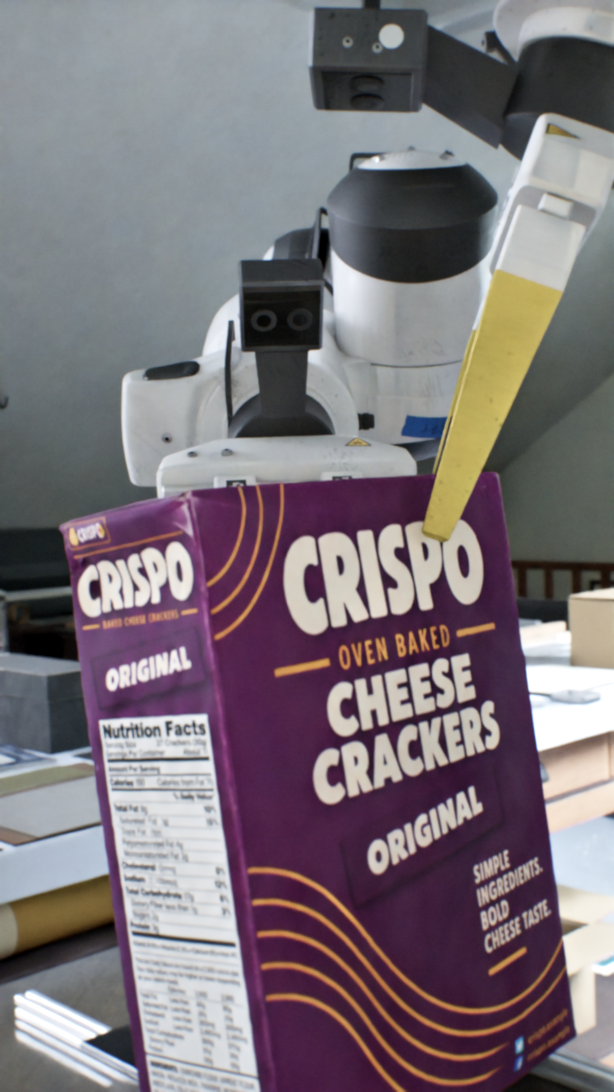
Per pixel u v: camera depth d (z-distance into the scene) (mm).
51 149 3706
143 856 386
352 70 462
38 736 1996
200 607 363
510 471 7500
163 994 385
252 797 364
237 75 3771
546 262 416
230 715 362
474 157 4651
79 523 394
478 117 472
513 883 452
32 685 1993
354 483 419
